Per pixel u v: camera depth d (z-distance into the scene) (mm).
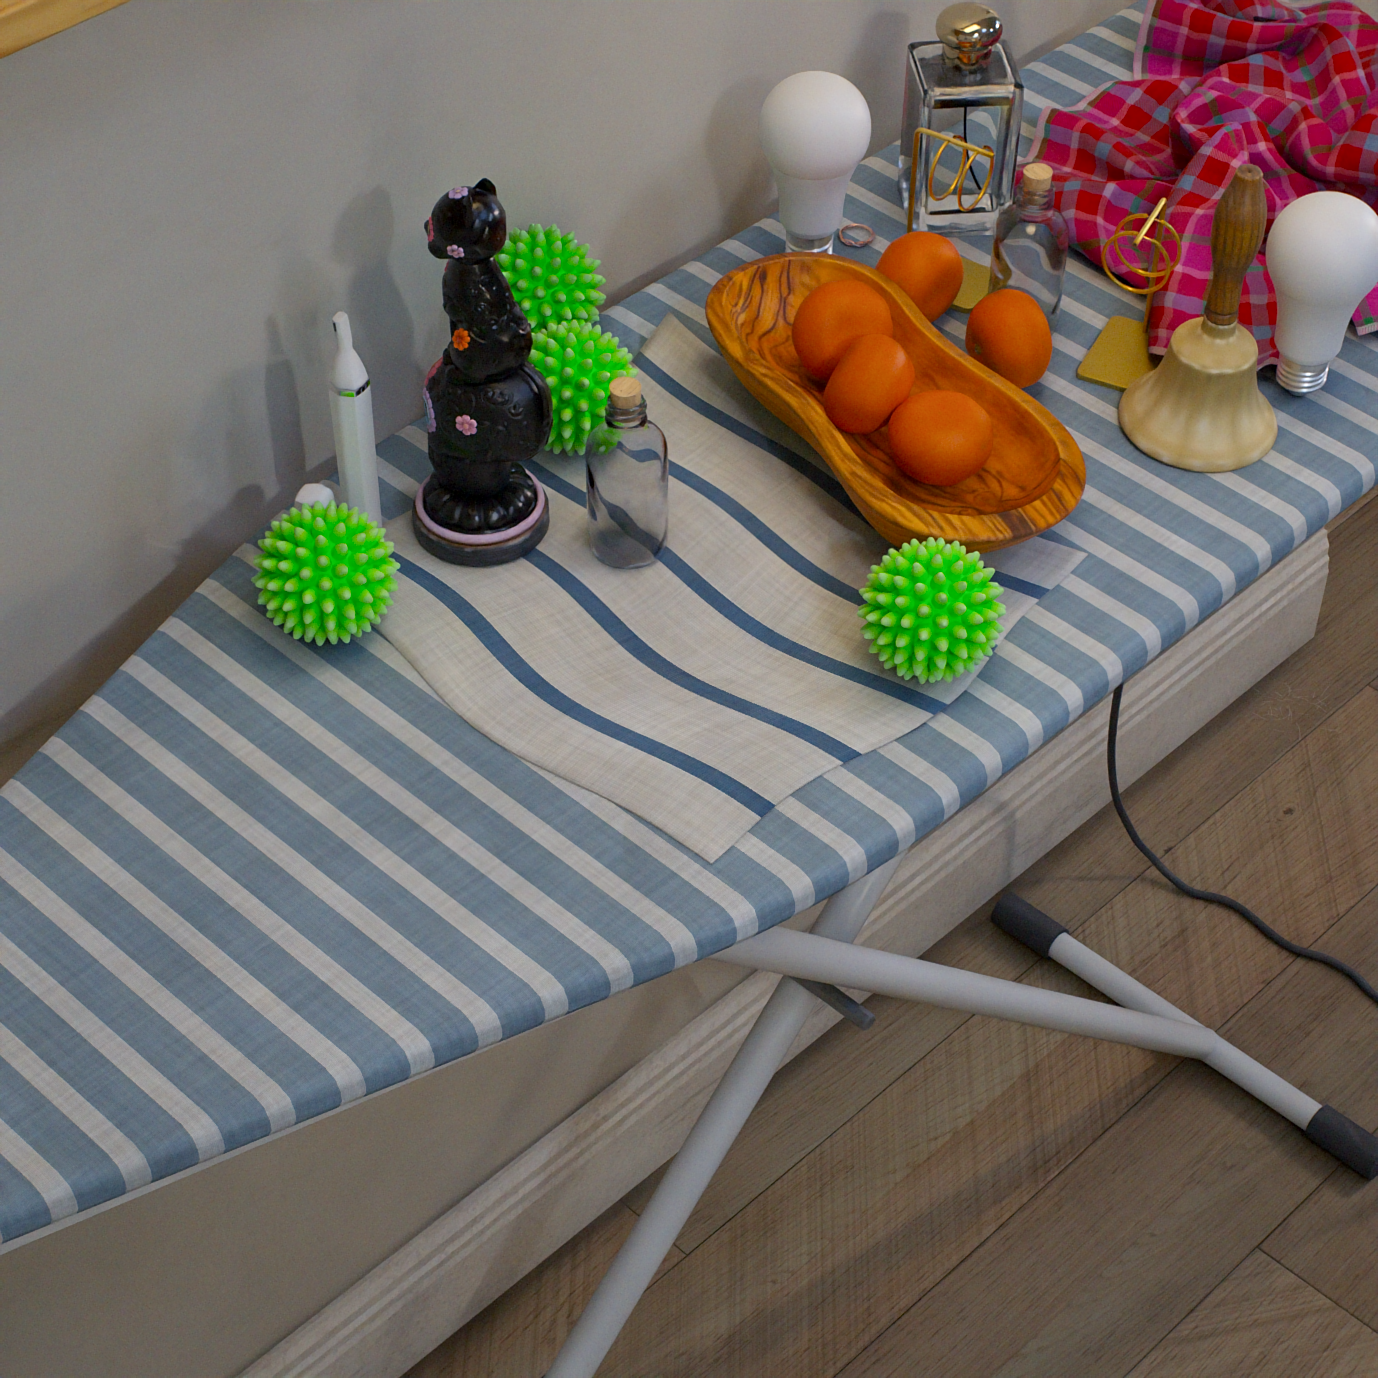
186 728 1321
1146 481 1460
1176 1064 2300
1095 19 1856
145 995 1205
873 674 1352
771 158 1521
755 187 1674
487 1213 2061
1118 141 1648
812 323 1463
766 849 1271
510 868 1260
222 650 1359
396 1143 1934
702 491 1448
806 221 1549
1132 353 1532
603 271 1608
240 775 1299
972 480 1437
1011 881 2440
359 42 1374
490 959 1222
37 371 1330
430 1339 2085
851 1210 2193
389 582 1347
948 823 2317
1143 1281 2149
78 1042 1186
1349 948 2392
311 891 1249
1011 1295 2139
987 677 1353
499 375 1339
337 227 1429
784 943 1622
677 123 1589
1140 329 1548
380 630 1370
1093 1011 2047
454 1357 2093
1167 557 1417
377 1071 1185
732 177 1652
